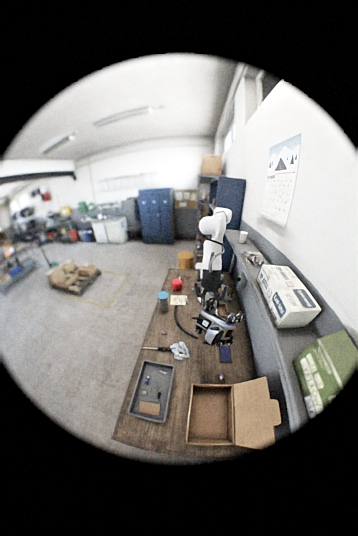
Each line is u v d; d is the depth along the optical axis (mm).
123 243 4366
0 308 1367
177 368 603
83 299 2066
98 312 1854
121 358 1270
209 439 263
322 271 286
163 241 4100
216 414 374
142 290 2368
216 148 2576
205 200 2546
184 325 864
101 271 2880
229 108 1093
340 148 145
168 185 3614
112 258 3438
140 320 1795
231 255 1365
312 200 316
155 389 492
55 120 946
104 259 3392
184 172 3351
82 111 1035
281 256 532
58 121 1007
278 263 555
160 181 3571
